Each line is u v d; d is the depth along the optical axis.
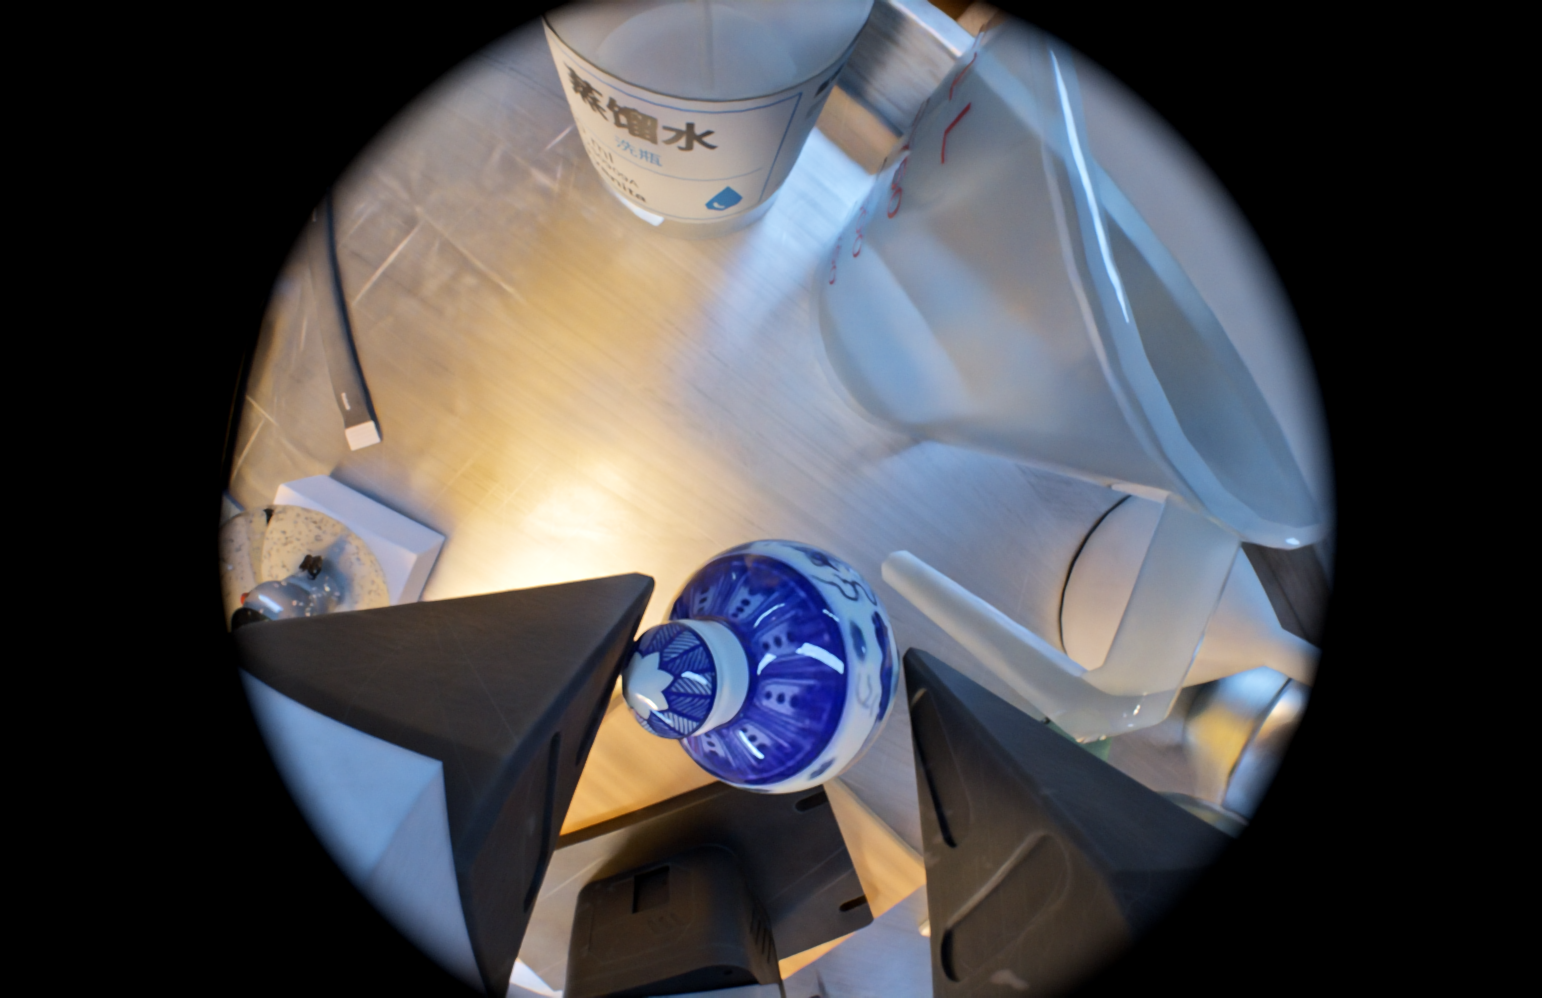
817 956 0.255
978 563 0.229
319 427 0.164
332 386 0.157
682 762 0.209
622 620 0.060
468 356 0.170
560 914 0.206
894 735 0.242
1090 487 0.232
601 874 0.204
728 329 0.185
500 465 0.181
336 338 0.153
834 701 0.065
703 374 0.187
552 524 0.189
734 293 0.183
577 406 0.181
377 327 0.161
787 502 0.205
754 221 0.178
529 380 0.176
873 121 0.177
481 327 0.169
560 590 0.063
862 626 0.070
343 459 0.168
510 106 0.152
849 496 0.209
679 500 0.196
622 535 0.195
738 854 0.215
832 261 0.152
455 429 0.175
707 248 0.178
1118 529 0.225
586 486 0.188
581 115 0.110
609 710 0.202
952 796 0.061
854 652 0.067
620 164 0.123
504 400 0.176
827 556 0.078
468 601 0.050
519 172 0.159
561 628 0.052
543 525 0.188
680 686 0.054
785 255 0.183
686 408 0.189
